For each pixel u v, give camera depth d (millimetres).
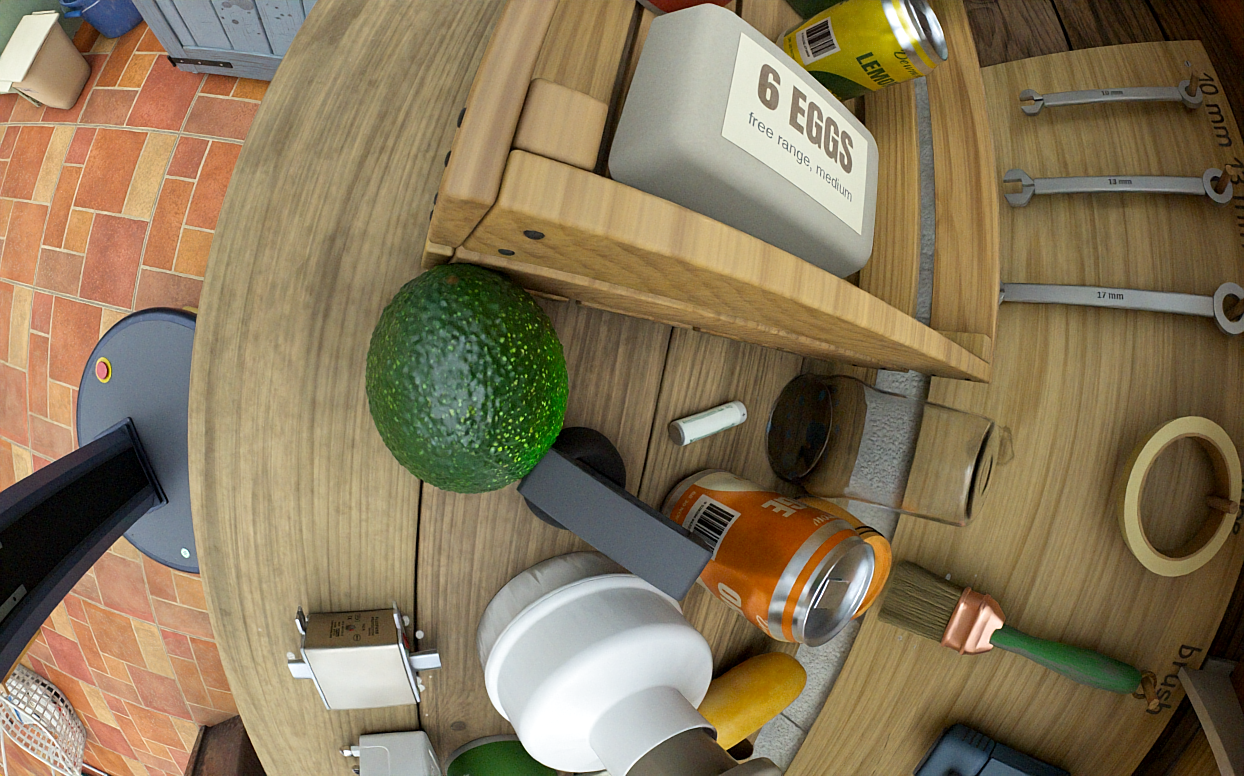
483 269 122
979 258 212
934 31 177
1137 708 83
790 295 98
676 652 168
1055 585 188
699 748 123
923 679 251
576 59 184
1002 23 253
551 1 61
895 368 247
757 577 168
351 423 160
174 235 583
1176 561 96
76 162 341
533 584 193
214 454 126
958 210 225
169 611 567
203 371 122
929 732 223
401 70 150
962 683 221
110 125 391
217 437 126
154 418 444
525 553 207
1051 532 204
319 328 150
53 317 367
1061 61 197
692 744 126
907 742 234
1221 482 84
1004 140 264
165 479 455
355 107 143
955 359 163
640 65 163
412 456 117
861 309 115
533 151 66
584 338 213
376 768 134
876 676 289
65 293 390
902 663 273
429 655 166
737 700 246
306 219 141
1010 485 243
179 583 600
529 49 61
